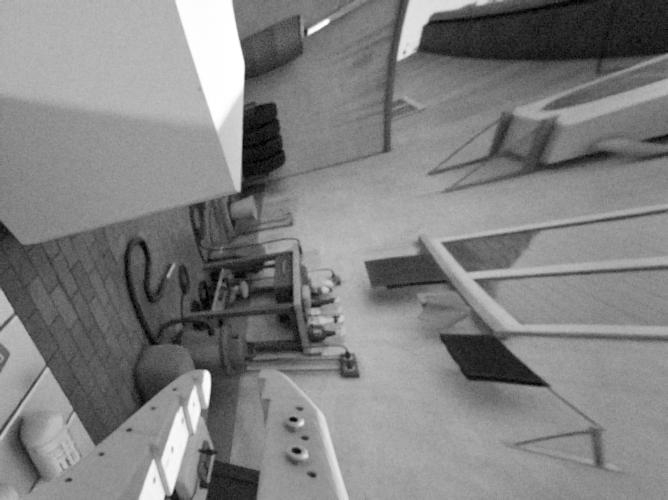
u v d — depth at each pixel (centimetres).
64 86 80.9
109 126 86.0
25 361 39.3
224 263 342.4
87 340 172.4
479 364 200.7
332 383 241.6
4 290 131.8
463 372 201.4
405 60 910.0
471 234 311.0
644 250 265.1
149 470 8.8
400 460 191.9
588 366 213.8
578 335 226.4
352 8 454.3
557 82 493.8
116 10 67.5
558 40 552.1
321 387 242.3
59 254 162.1
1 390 36.1
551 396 204.1
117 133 87.0
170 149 87.2
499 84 557.5
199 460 170.5
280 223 458.4
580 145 343.7
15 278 137.2
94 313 180.4
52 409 42.1
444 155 446.3
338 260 350.1
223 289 317.7
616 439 189.9
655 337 221.1
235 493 201.4
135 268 226.5
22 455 37.4
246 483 205.0
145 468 8.6
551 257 274.3
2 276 131.9
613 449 187.3
